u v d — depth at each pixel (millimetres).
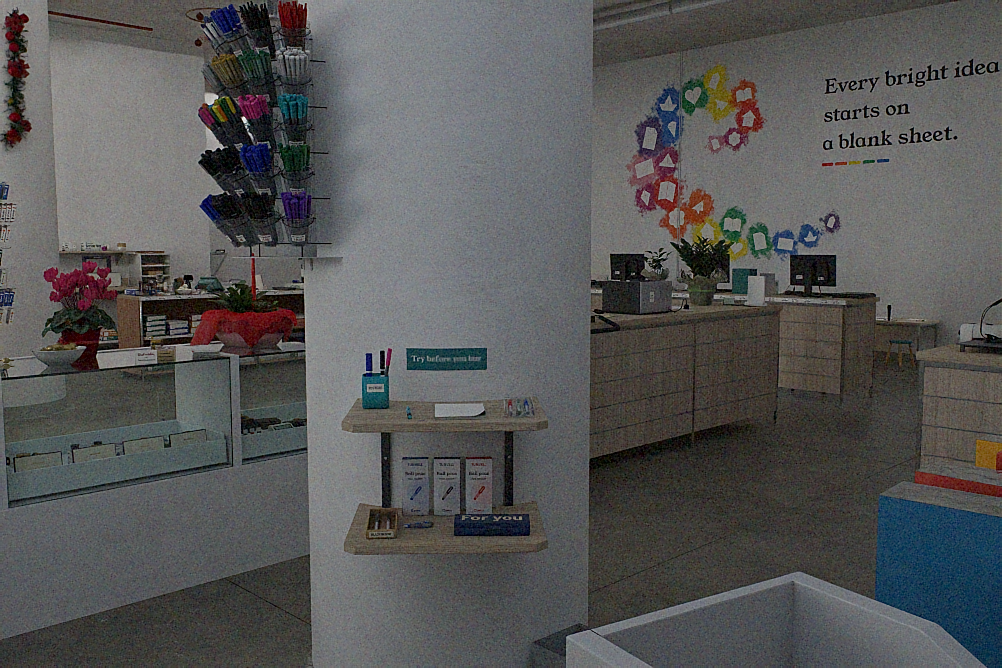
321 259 2582
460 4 2360
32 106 7415
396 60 2383
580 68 2603
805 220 11821
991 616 891
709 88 12707
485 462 2411
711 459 6024
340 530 2606
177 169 12462
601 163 14173
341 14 2442
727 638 797
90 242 11527
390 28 2379
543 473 2580
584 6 2610
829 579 3859
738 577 3884
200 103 12629
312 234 2595
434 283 2425
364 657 2589
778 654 834
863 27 11113
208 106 2509
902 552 945
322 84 2518
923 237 10773
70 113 11439
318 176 2566
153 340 3950
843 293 8256
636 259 9954
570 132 2570
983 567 892
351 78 2440
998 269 10214
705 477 5557
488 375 2469
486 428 2163
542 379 2551
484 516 2302
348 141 2464
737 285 8995
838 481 5459
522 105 2439
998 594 885
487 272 2441
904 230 10926
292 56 2354
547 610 2631
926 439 4443
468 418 2197
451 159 2395
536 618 2606
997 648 889
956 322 10573
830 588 818
